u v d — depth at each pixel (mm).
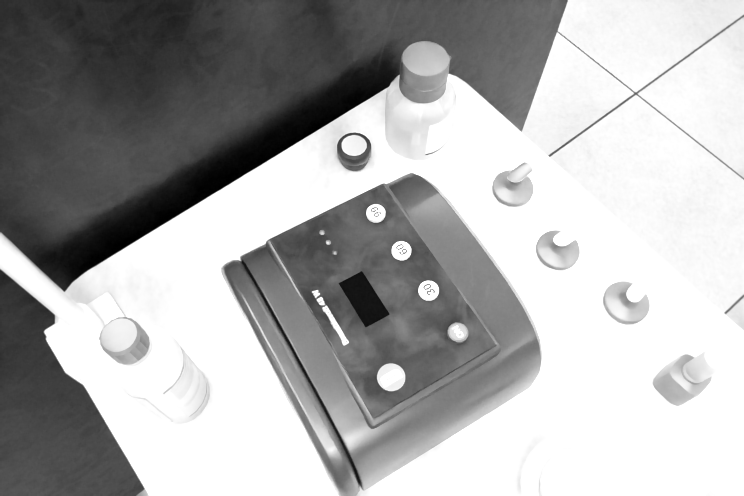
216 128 588
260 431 513
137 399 442
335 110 693
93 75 459
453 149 646
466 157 641
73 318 501
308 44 586
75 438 861
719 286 1413
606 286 576
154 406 458
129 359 398
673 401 520
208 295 568
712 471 502
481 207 614
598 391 531
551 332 555
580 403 526
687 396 501
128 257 585
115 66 466
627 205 1509
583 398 528
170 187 607
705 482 498
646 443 512
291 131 669
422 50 558
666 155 1578
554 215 610
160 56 486
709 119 1632
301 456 505
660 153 1581
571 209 614
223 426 515
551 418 520
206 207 611
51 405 757
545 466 487
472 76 845
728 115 1639
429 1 660
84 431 863
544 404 526
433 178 629
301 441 510
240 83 565
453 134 654
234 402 524
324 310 456
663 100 1660
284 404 524
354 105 711
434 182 627
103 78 467
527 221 607
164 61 492
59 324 546
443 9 687
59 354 533
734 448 511
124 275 576
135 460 502
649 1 1831
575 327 558
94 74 459
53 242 558
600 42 1754
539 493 486
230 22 506
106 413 519
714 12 1813
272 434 512
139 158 551
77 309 502
